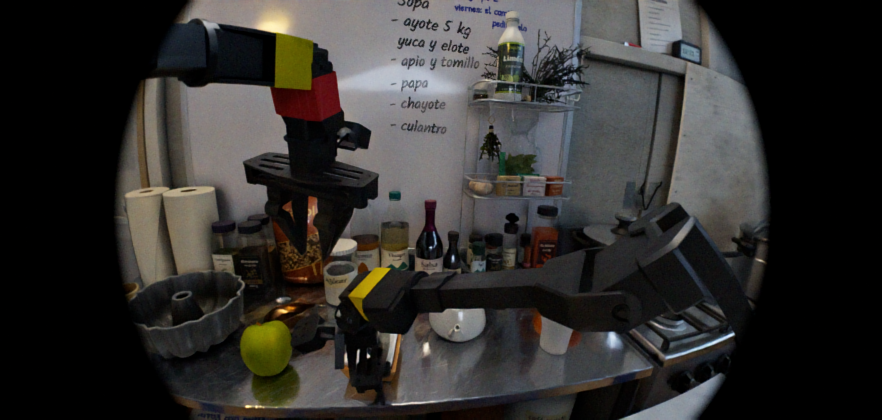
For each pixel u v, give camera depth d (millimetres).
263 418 766
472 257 873
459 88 816
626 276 174
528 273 261
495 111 847
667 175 1059
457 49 788
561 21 806
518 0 775
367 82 776
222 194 789
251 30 180
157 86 697
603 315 179
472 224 906
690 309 694
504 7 775
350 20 728
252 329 468
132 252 856
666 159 1041
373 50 757
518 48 657
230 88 722
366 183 282
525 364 549
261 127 762
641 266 165
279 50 203
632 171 1040
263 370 456
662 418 370
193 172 759
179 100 756
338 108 281
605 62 920
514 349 591
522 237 897
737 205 1102
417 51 774
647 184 1054
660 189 1070
